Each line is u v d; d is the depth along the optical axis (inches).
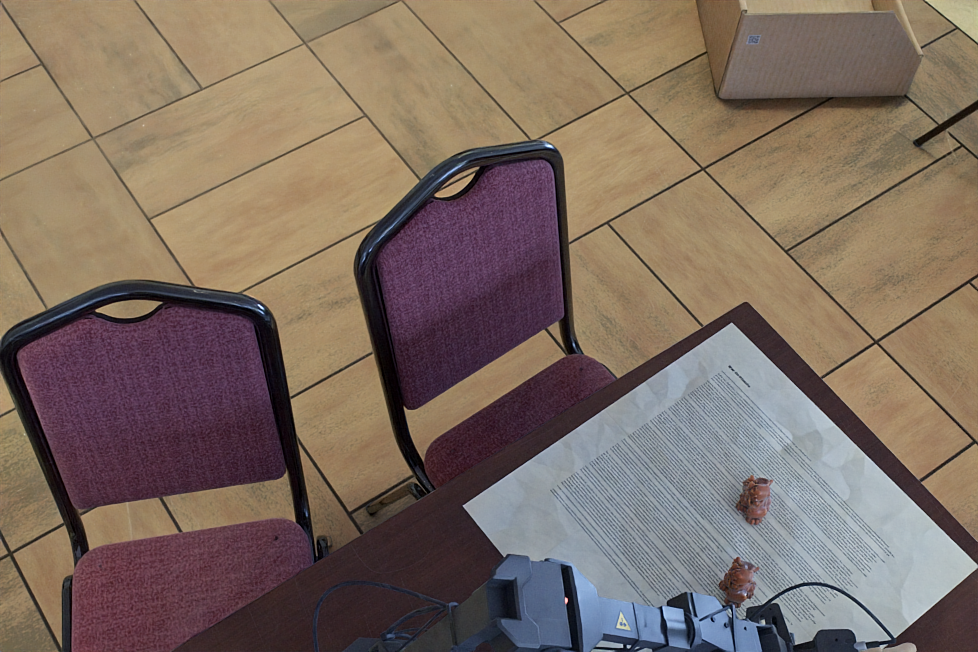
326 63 125.37
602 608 50.38
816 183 118.62
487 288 77.69
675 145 120.73
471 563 65.54
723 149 120.62
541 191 75.45
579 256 113.14
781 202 117.23
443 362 79.30
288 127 120.59
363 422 103.22
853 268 113.27
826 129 122.42
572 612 49.27
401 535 66.29
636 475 68.60
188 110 121.42
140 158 117.96
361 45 126.88
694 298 110.96
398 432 82.02
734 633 54.13
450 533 66.43
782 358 73.03
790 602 64.85
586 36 128.50
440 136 120.51
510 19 129.54
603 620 50.08
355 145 119.59
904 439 103.78
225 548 77.15
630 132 121.48
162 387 69.82
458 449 81.36
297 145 119.38
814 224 115.91
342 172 117.72
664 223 115.48
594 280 111.73
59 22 127.46
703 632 53.02
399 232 70.88
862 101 124.60
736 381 72.07
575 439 69.71
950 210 117.28
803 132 122.11
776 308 110.62
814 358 107.88
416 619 63.80
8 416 102.59
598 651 63.14
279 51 126.10
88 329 66.13
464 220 72.71
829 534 67.00
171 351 68.03
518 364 106.70
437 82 124.38
